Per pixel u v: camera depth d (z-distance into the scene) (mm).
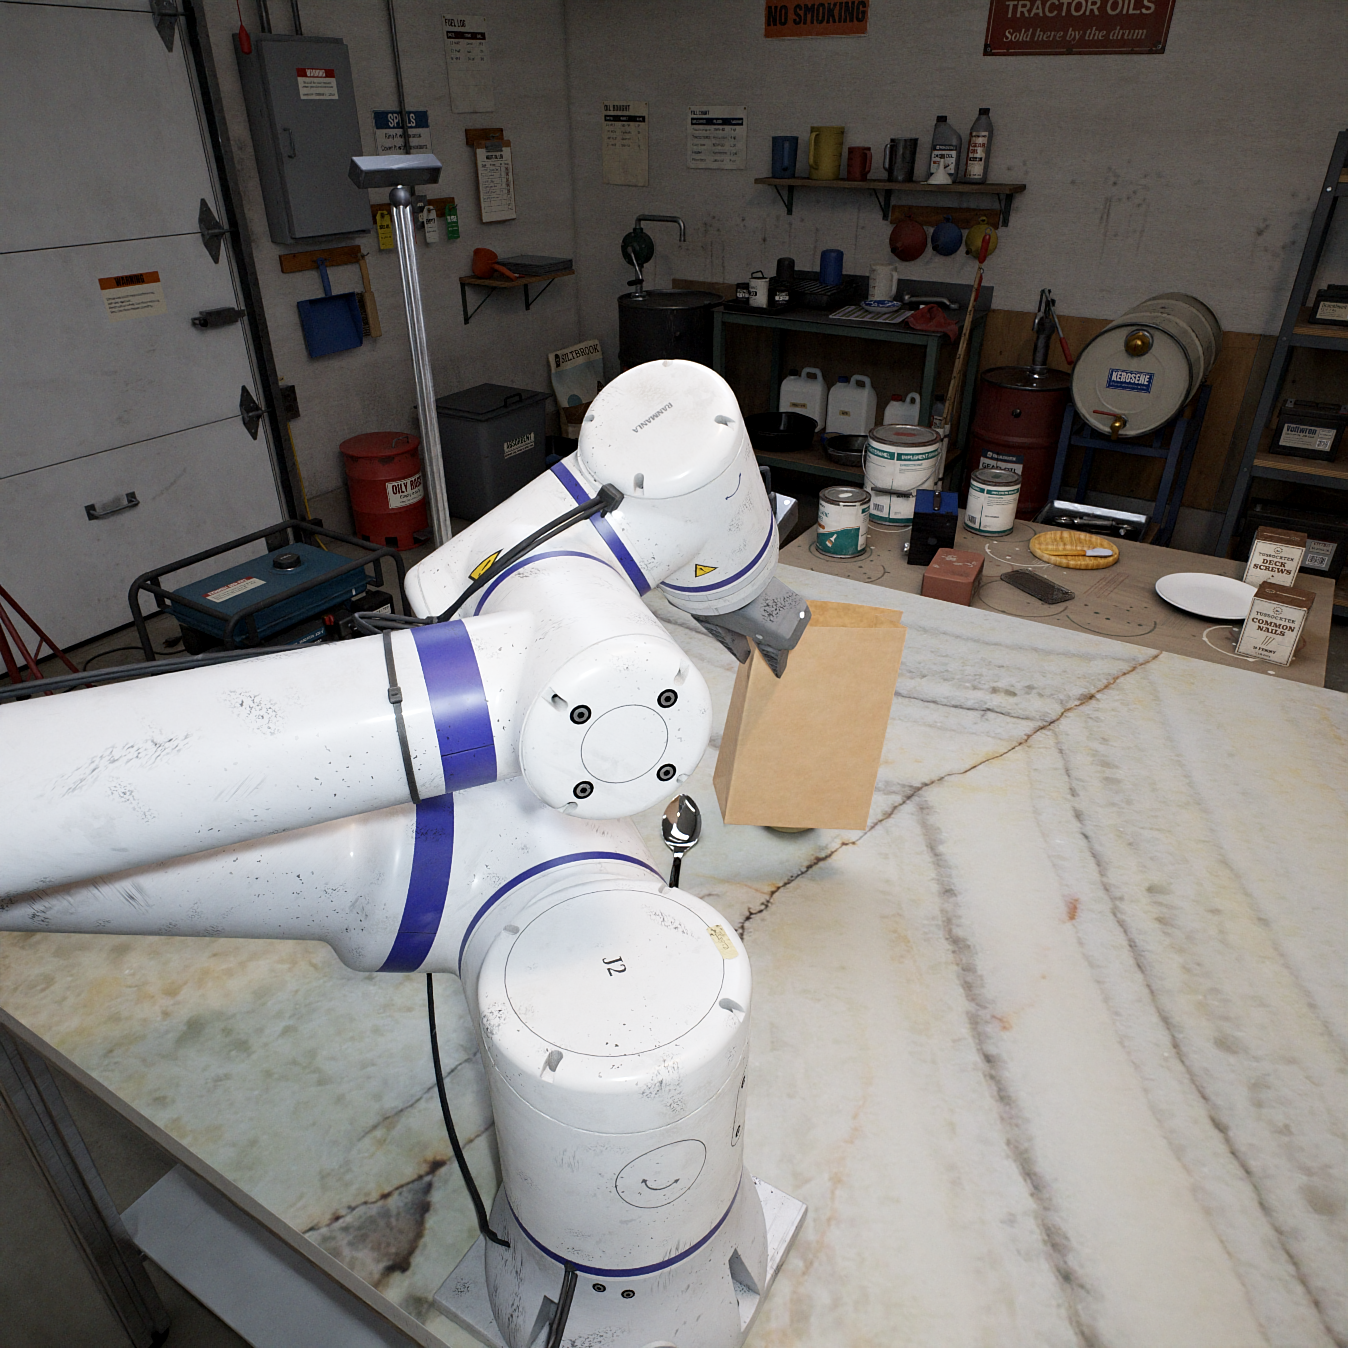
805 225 4220
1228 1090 833
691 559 630
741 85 4119
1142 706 1365
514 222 4508
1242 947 975
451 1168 775
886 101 3839
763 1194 740
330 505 4041
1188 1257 713
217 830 445
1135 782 1212
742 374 4677
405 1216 741
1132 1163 776
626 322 4246
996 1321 676
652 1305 598
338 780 452
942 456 3775
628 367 4336
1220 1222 735
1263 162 3284
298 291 3679
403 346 4165
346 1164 778
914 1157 781
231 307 3380
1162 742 1288
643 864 677
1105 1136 797
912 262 4041
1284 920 1007
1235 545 3694
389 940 639
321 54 3360
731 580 666
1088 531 3271
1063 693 1396
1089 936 988
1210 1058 861
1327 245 3283
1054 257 3747
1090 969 950
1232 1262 710
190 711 435
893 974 946
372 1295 705
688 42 4165
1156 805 1172
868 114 3895
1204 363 3248
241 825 448
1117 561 2060
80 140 2881
